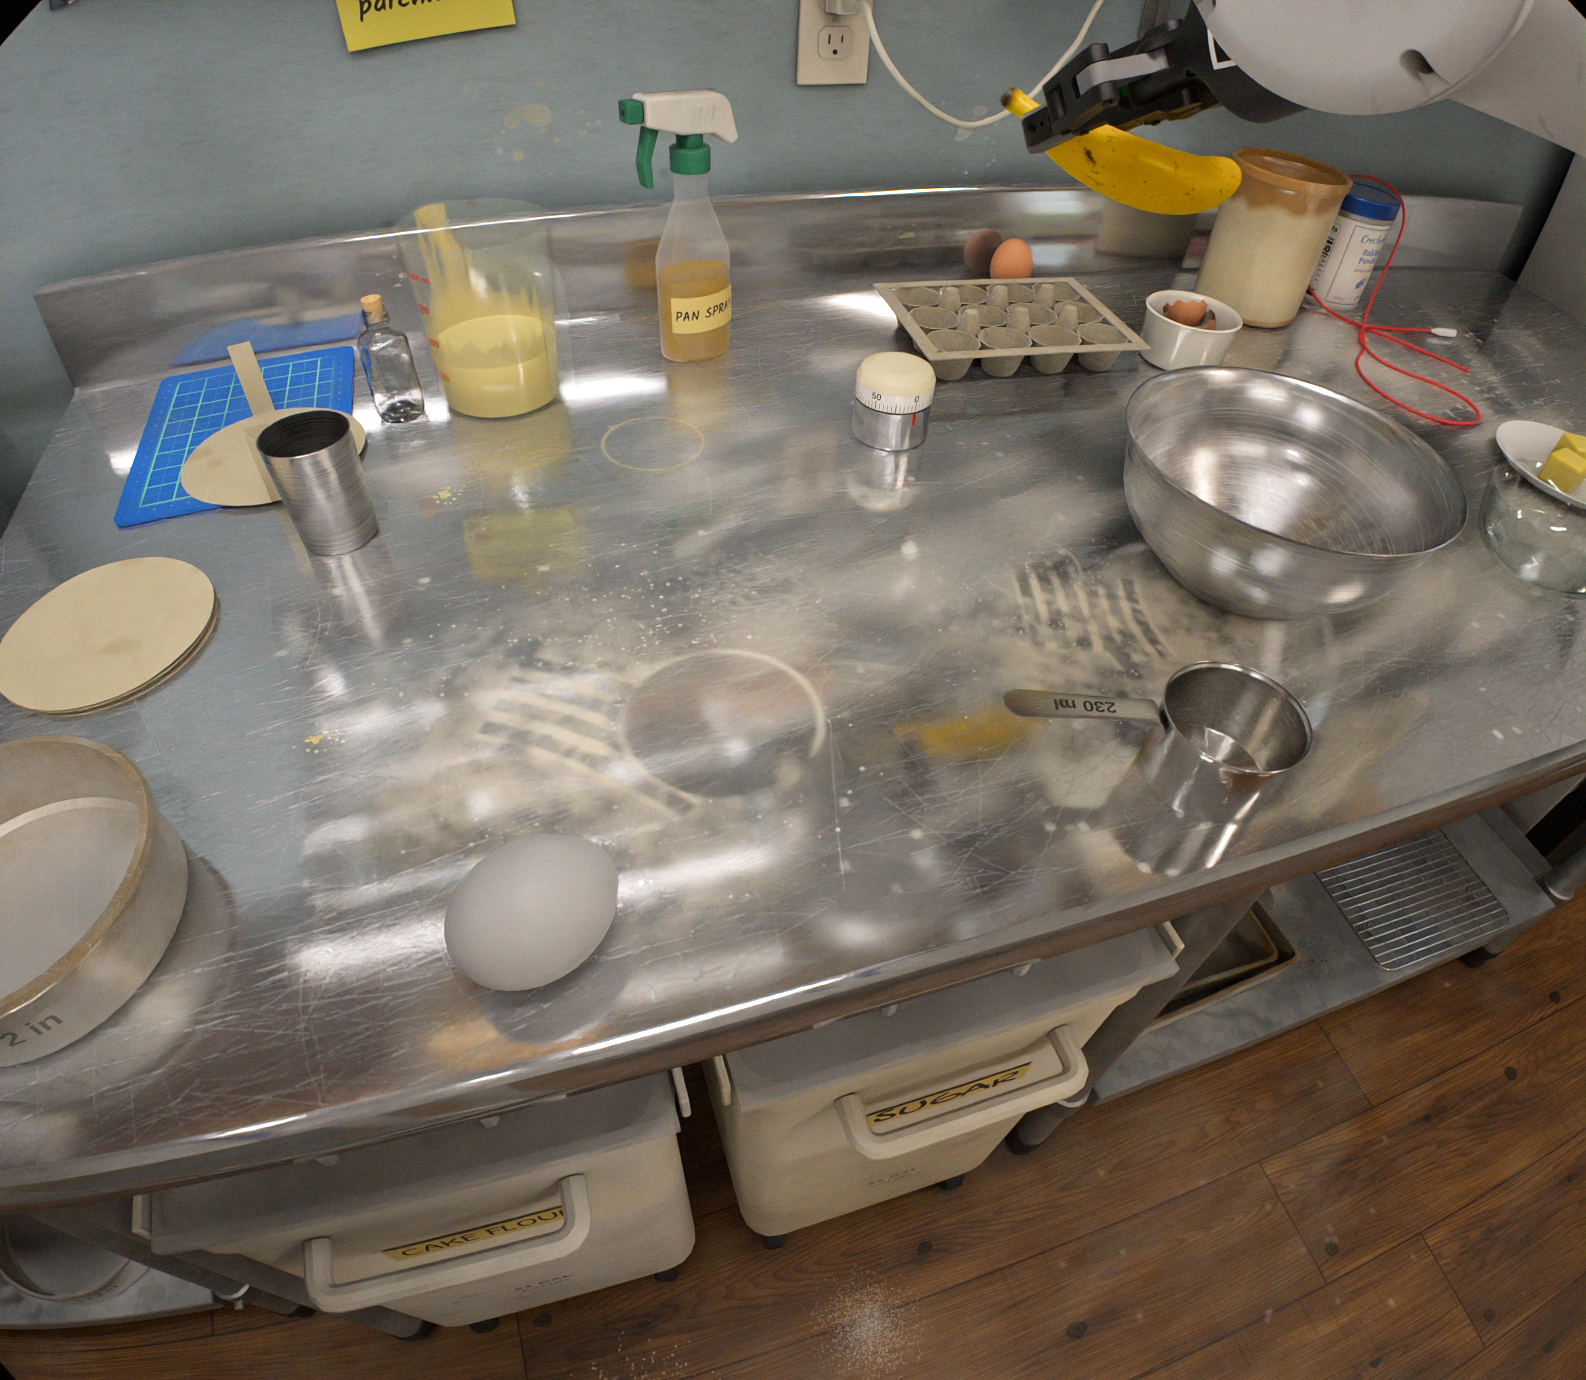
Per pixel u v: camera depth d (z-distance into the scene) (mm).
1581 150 177
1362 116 979
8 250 671
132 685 498
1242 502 661
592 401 744
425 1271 524
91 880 414
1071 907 436
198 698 501
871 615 576
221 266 719
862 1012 424
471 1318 878
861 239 889
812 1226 1115
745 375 786
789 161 851
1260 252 868
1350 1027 1322
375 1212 512
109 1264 839
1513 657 581
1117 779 493
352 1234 546
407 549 601
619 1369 990
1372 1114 1228
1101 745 509
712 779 480
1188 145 954
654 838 452
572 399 745
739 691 525
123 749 473
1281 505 652
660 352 810
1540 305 1087
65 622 531
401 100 708
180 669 516
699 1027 389
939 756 498
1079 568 620
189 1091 352
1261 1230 1120
